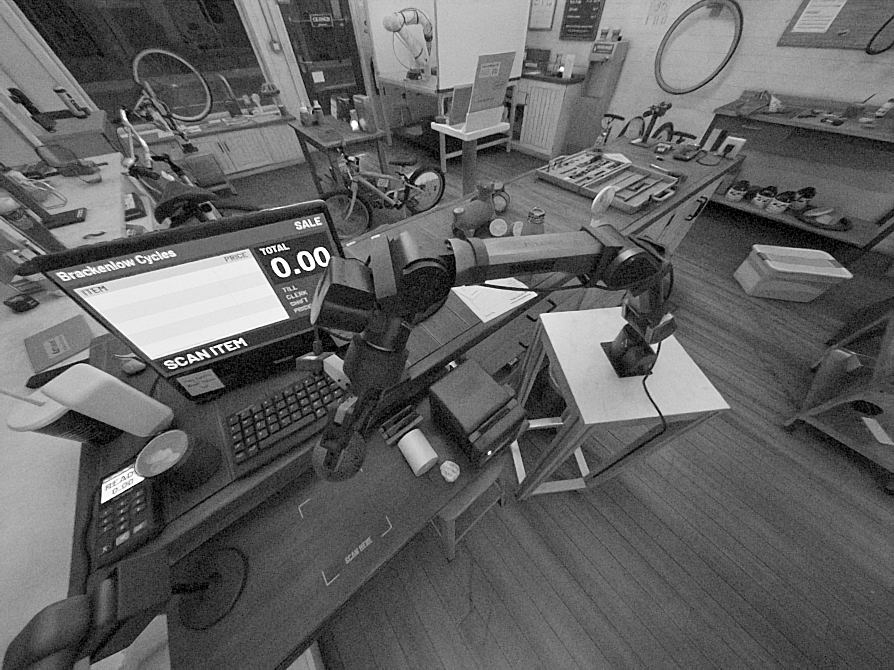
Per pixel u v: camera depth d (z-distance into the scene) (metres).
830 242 2.564
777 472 1.315
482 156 4.176
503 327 0.905
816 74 2.269
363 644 0.975
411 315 0.339
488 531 1.181
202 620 0.485
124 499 0.492
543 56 3.733
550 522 1.199
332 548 0.558
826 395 1.408
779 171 2.659
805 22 2.188
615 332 0.722
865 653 0.947
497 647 0.967
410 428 0.694
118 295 0.471
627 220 1.161
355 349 0.330
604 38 3.022
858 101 2.185
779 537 1.155
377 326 0.321
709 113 2.830
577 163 1.509
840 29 2.094
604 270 0.367
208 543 0.566
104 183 1.651
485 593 1.056
